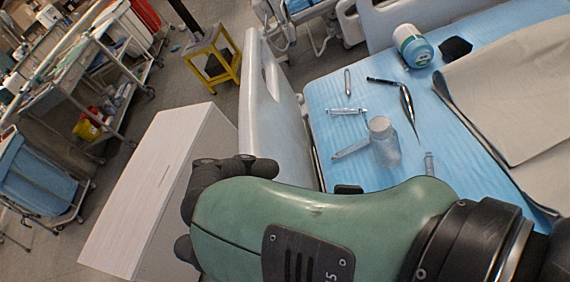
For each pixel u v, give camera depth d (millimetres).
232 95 2520
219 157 1706
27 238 2657
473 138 633
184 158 1461
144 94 3372
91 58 2490
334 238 107
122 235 1309
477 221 83
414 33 808
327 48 2355
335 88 924
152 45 4046
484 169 582
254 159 235
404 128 726
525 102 618
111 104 2828
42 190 2066
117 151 2817
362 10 882
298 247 111
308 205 120
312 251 109
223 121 1761
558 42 605
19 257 2526
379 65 905
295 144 766
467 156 614
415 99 767
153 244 1255
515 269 73
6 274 2483
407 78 823
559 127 536
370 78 869
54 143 2421
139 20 3625
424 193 102
